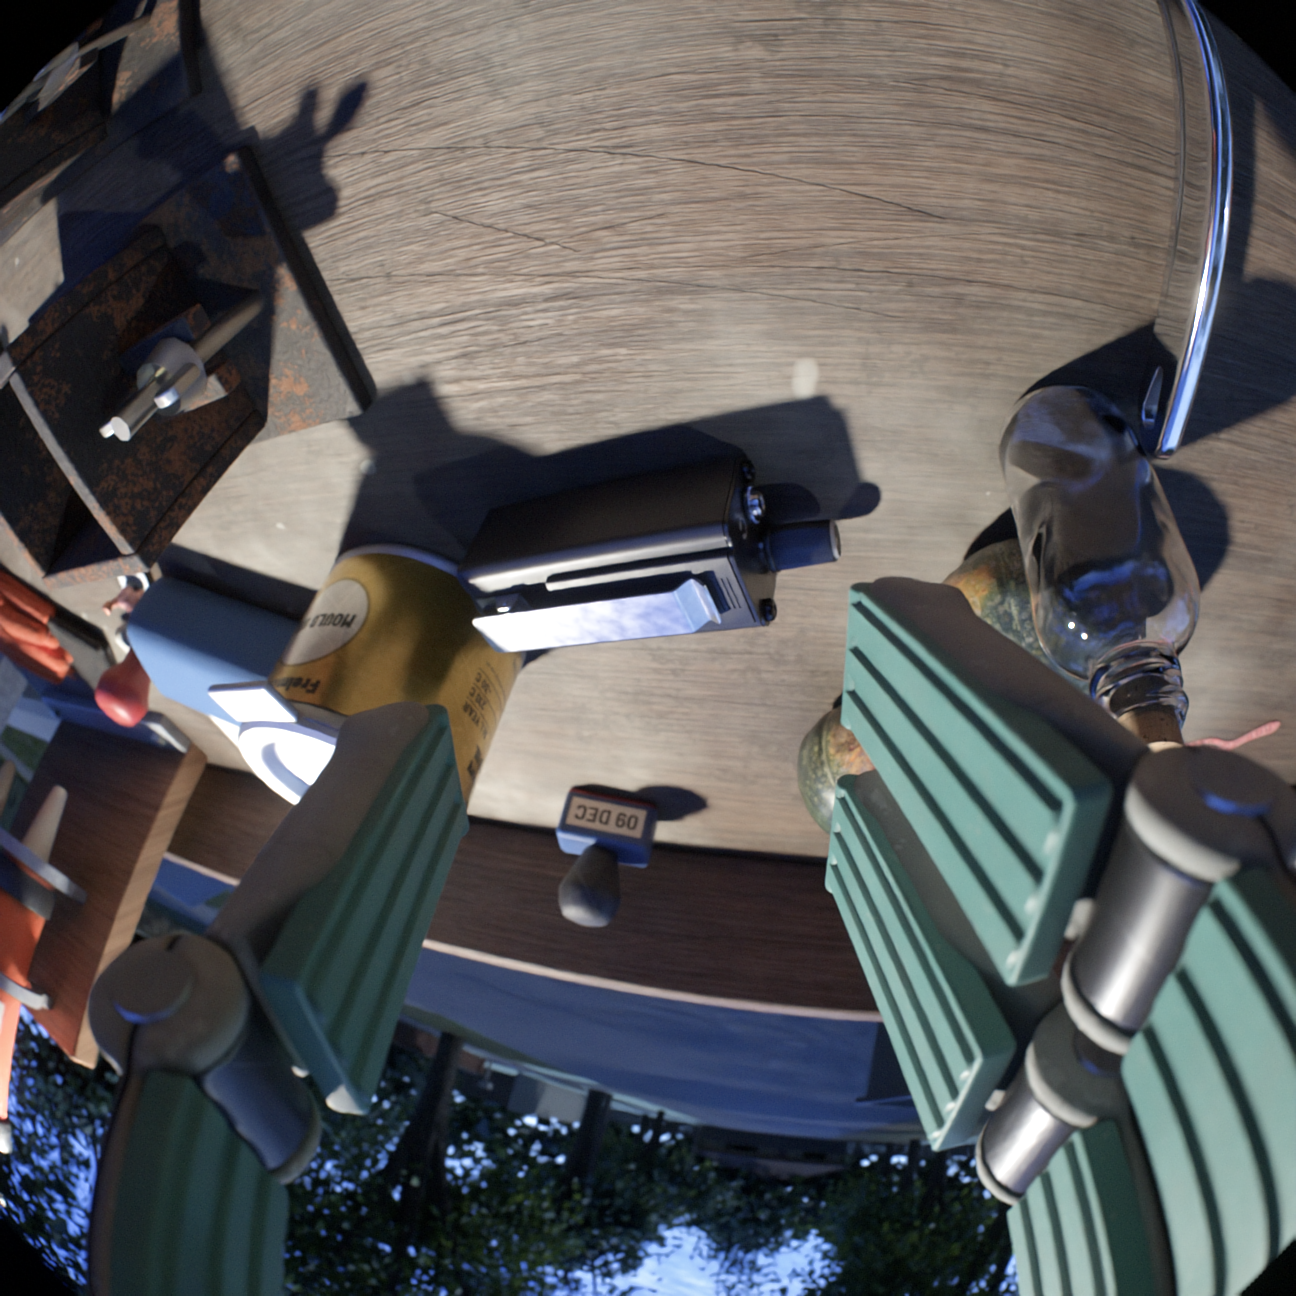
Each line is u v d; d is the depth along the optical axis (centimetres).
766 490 20.7
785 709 29.2
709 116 12.3
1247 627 19.4
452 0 10.0
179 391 13.0
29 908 34.3
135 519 16.1
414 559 25.4
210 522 27.0
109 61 8.2
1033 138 10.6
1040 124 10.2
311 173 14.2
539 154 13.6
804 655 26.3
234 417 19.4
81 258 15.9
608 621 20.2
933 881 6.9
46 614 36.6
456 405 20.3
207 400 15.5
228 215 14.4
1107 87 8.6
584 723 33.3
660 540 18.6
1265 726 22.8
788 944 37.9
